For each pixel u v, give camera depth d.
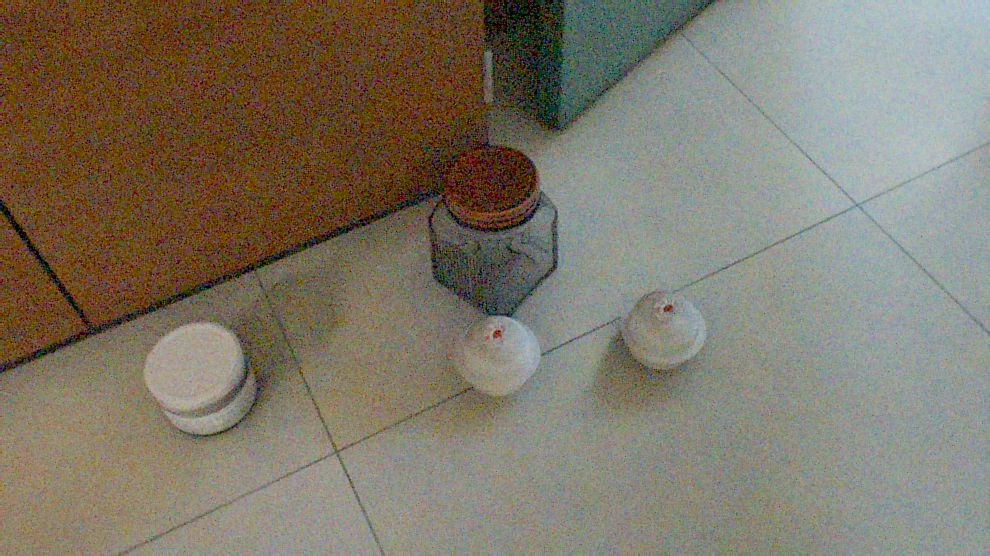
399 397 0.823
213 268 0.796
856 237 0.918
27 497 0.775
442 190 0.965
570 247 0.921
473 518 0.752
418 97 0.762
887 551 0.726
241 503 0.766
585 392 0.820
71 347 0.866
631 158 0.993
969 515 0.741
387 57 0.713
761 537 0.735
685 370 0.831
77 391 0.837
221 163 0.712
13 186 0.636
